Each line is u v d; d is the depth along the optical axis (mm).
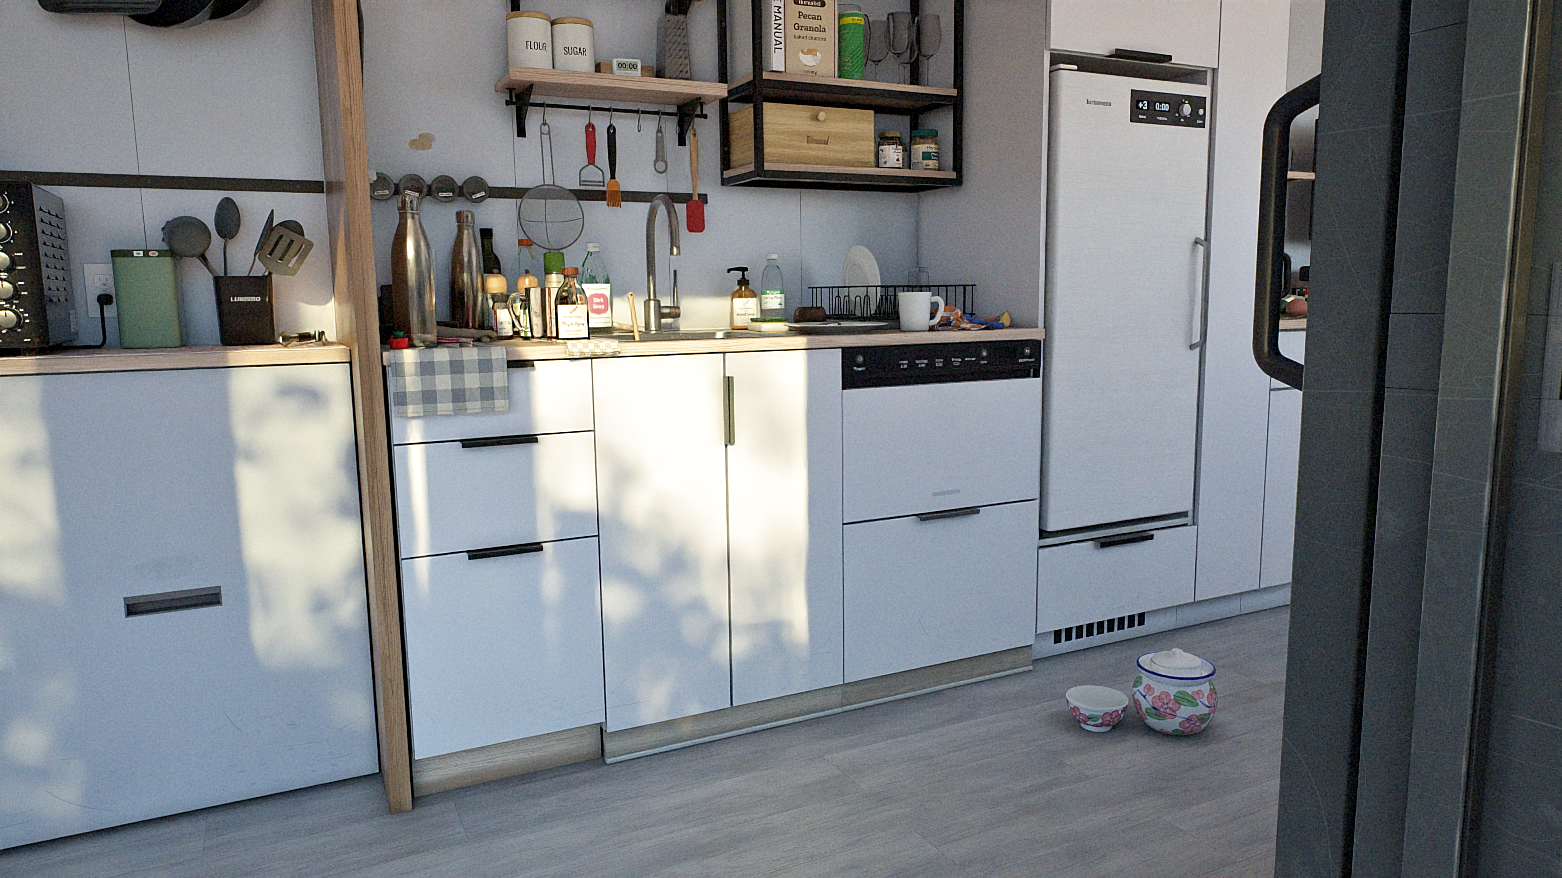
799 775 2213
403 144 2464
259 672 2102
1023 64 2664
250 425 2040
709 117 2801
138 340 2152
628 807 2085
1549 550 377
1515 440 384
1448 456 393
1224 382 2999
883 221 3087
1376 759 443
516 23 2435
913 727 2449
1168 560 2984
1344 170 458
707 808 2077
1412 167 411
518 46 2442
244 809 2099
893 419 2497
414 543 2026
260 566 2079
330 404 2101
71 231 2191
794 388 2365
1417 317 413
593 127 2595
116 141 2208
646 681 2286
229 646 2071
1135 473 2872
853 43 2731
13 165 2133
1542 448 376
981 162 2846
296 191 2370
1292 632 499
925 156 2897
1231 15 2837
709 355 2260
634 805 2093
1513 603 389
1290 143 3834
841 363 2420
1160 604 2991
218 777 2091
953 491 2605
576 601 2191
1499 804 399
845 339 2394
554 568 2160
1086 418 2765
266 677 2109
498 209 2581
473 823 2030
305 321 2415
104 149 2200
